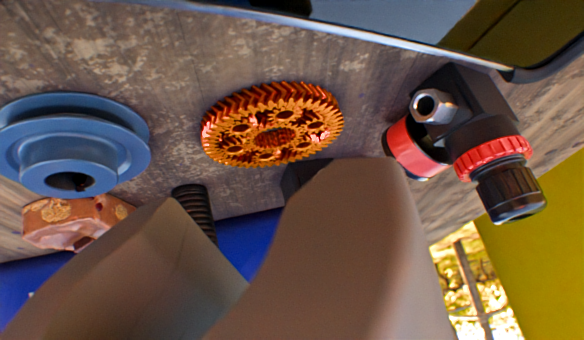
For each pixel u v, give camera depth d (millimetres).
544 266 808
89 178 182
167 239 110
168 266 106
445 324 83
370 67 185
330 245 64
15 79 138
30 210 239
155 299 100
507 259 896
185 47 147
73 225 237
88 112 163
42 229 234
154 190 266
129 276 94
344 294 53
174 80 164
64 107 156
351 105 215
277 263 64
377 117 234
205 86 173
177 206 125
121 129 162
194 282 114
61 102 154
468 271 4871
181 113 188
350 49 169
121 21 127
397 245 60
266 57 163
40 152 153
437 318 72
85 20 122
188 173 252
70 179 182
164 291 103
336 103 199
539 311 813
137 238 98
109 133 163
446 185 410
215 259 134
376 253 59
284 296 56
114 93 162
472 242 5861
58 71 141
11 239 298
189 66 158
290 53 164
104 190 187
